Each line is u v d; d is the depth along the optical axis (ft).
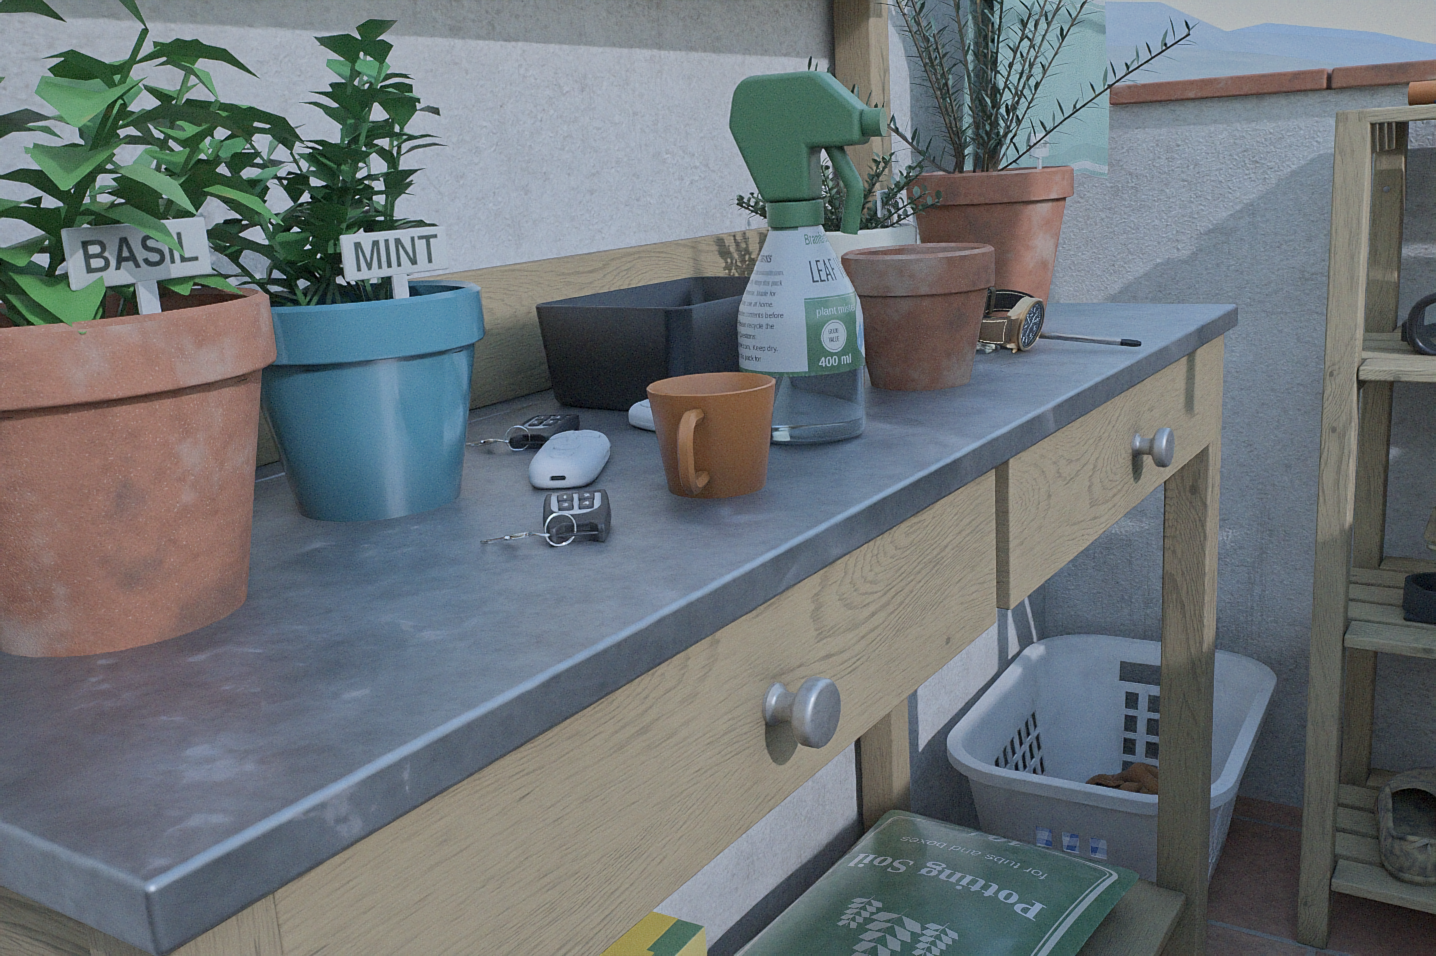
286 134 2.029
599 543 2.006
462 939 1.464
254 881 1.184
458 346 2.195
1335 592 5.102
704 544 1.968
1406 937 5.502
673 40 3.911
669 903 4.261
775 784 2.028
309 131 2.844
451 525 2.161
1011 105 4.251
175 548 1.662
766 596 1.901
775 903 4.853
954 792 6.228
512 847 1.522
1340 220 4.798
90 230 1.559
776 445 2.608
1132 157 6.323
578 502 2.112
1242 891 5.904
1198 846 4.582
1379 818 5.676
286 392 2.145
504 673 1.510
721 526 2.058
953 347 3.070
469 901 1.468
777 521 2.067
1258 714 5.769
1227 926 5.653
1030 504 2.876
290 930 1.261
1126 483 3.475
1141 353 3.432
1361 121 4.689
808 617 2.074
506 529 2.116
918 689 5.783
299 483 2.231
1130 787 6.240
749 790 1.963
